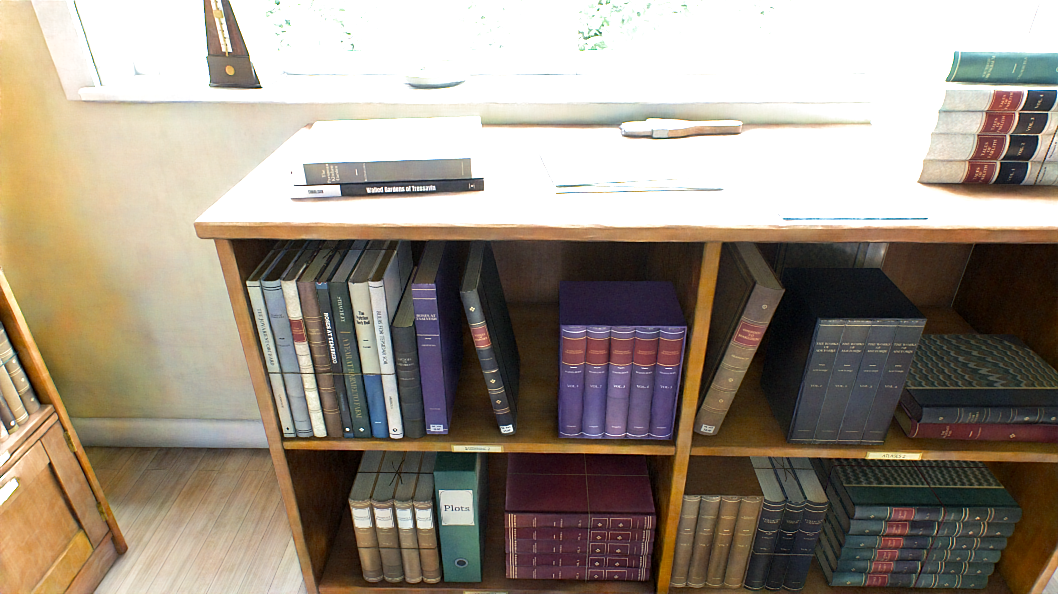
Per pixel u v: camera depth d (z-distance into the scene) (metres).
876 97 1.257
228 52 1.275
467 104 1.321
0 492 1.149
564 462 1.341
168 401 1.727
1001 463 1.321
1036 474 1.229
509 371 1.155
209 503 1.612
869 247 1.141
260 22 1.313
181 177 1.417
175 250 1.505
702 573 1.275
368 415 1.102
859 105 1.300
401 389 1.072
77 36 1.264
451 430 1.137
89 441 1.780
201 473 1.698
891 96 1.109
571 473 1.315
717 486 1.193
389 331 1.021
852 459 1.292
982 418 1.075
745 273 1.024
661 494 1.231
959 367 1.168
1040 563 1.219
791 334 1.087
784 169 1.053
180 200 1.443
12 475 1.177
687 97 1.267
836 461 1.288
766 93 1.259
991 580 1.312
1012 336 1.252
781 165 1.070
